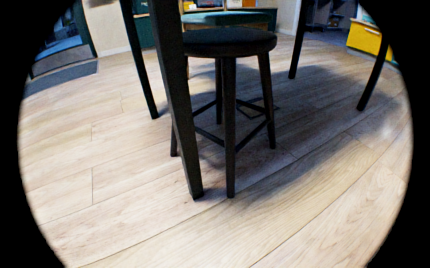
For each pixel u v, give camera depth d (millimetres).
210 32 495
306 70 1507
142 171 670
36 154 761
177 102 333
